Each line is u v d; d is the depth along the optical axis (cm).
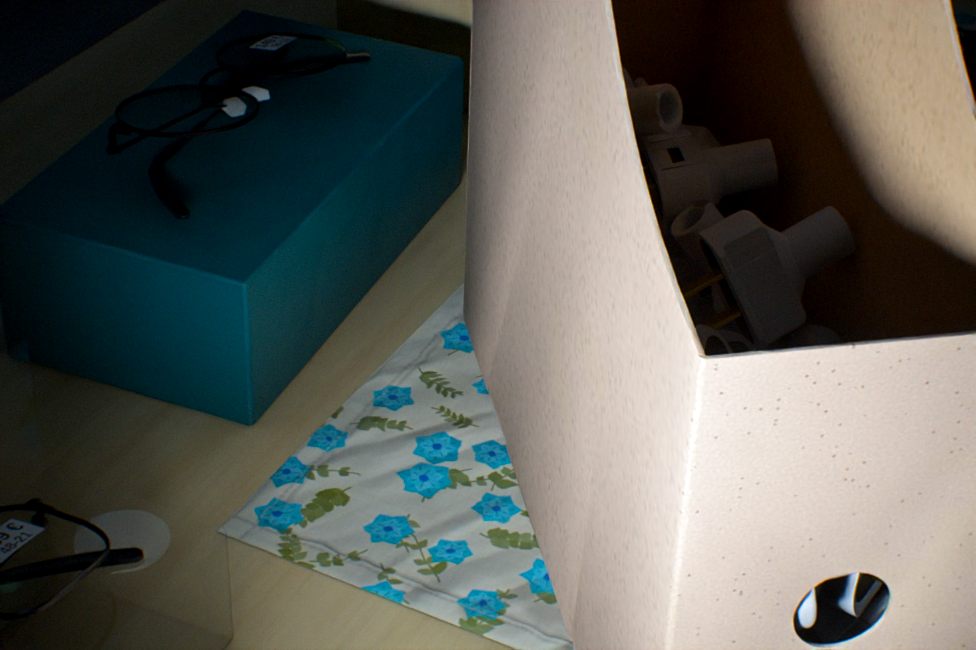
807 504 42.4
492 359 63.3
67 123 79.8
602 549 49.8
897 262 50.2
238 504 59.6
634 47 63.3
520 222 56.6
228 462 61.3
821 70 54.5
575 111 48.4
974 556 44.5
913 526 43.5
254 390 62.0
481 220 63.1
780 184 58.8
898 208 49.9
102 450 61.6
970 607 45.6
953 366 40.9
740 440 40.9
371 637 54.9
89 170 64.8
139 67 84.3
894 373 40.6
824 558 43.5
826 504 42.5
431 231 73.5
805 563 43.5
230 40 73.5
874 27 50.4
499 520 59.2
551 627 55.3
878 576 44.3
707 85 64.7
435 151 72.5
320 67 68.0
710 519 42.1
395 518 59.2
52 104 81.1
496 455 61.9
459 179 75.9
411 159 70.3
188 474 60.8
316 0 90.6
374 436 62.6
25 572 49.8
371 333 67.6
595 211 47.3
